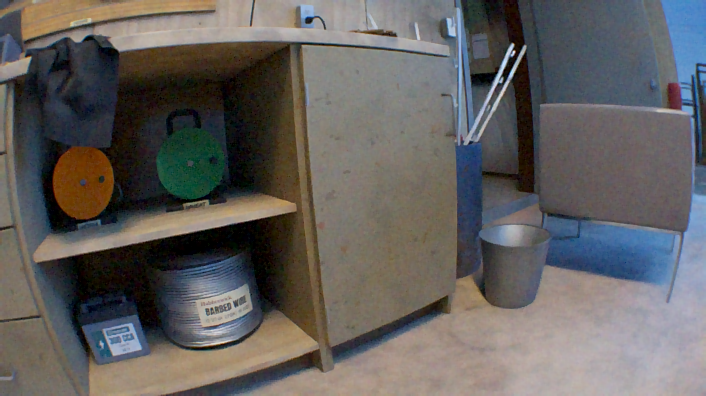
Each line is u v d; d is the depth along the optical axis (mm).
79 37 908
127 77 802
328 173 866
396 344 1074
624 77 2012
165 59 720
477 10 3491
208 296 857
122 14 981
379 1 1634
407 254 1042
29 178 565
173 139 872
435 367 931
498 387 791
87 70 511
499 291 1200
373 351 1047
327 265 893
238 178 1234
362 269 956
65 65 488
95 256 1044
